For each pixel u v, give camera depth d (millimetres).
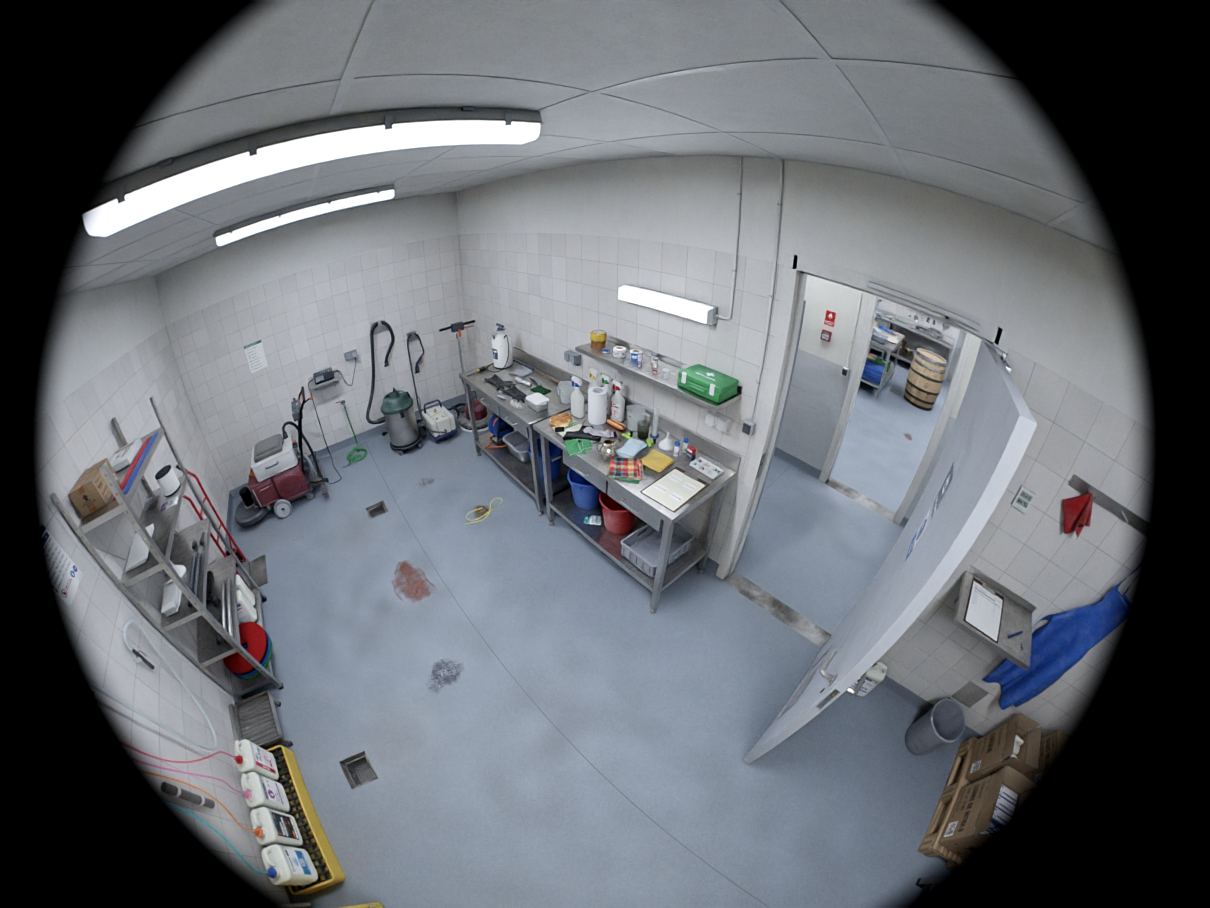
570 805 1396
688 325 2166
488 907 855
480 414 4349
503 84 628
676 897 921
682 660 2152
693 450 2306
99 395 975
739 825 1226
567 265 2753
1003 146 328
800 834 1101
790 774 1424
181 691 944
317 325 3295
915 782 1127
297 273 2907
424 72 476
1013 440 447
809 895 785
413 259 3710
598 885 1004
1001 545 1068
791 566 2724
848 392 3055
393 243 3472
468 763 1557
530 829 1265
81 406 799
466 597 2539
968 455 758
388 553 2821
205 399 2637
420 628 2287
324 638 2084
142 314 1569
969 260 902
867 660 852
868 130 620
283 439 3015
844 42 276
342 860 887
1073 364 656
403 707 1789
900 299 1211
